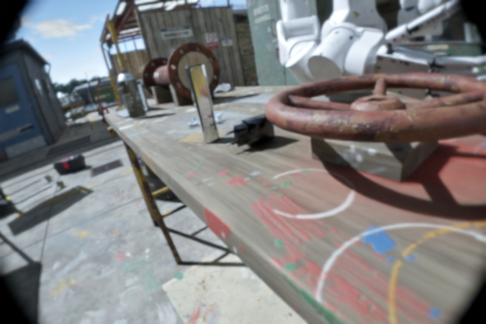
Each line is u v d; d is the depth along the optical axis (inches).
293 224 7.35
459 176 7.73
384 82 12.37
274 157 12.43
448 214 6.32
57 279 45.77
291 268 5.85
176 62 33.44
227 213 8.52
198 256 47.33
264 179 10.38
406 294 4.52
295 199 8.58
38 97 193.48
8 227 70.17
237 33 277.66
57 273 47.54
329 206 7.86
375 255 5.67
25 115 185.56
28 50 193.39
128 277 44.54
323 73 17.14
